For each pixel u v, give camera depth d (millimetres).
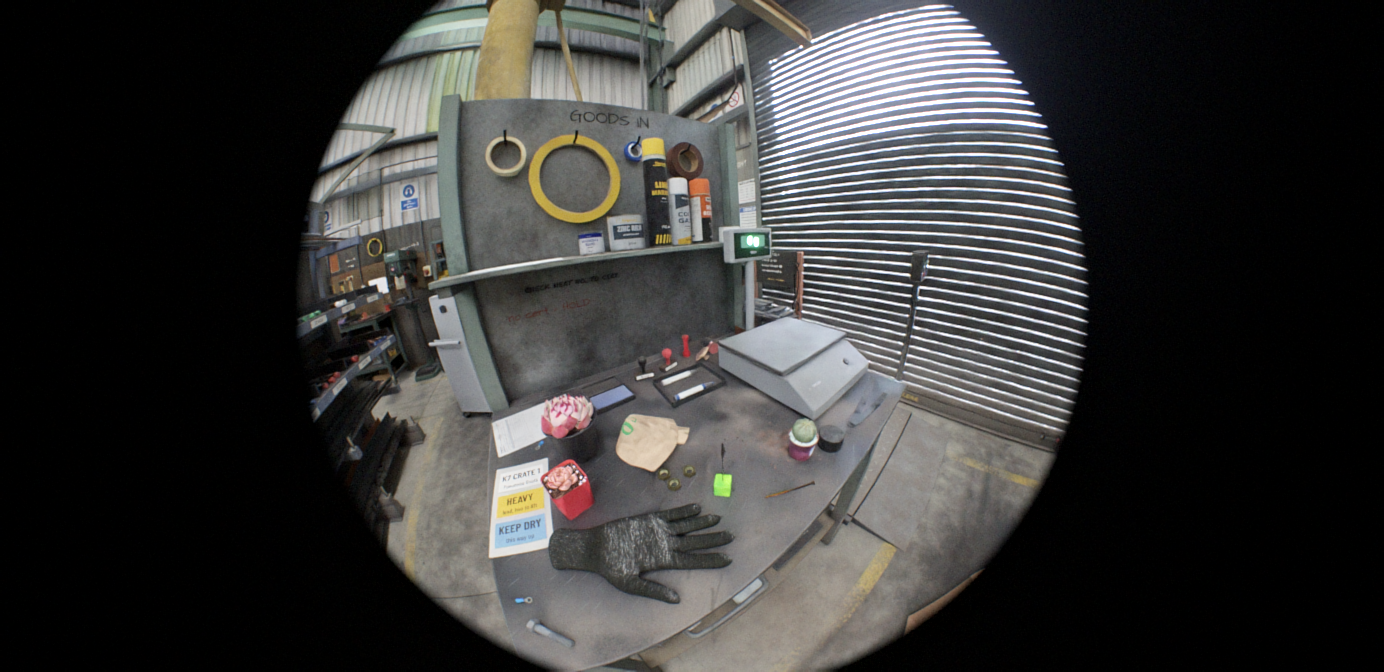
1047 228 619
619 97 3745
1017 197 755
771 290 2563
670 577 230
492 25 418
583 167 640
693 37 2570
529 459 424
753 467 405
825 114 1649
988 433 1010
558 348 690
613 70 3579
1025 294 824
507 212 552
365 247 1882
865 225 1658
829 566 684
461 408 1646
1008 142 687
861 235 1701
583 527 297
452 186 431
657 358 858
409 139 1958
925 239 1330
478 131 460
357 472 601
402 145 2004
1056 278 613
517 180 549
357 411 763
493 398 561
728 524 304
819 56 1480
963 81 757
